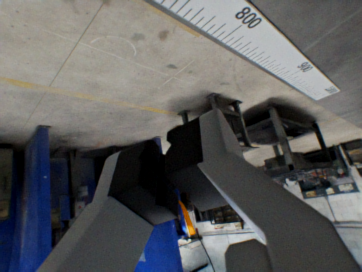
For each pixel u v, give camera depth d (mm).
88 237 50
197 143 50
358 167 7680
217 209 11516
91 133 2660
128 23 1240
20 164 2800
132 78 1744
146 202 57
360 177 7630
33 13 1079
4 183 2319
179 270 2734
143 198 56
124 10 1156
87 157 3590
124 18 1203
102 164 3762
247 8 124
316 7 136
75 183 2950
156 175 60
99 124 2456
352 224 7705
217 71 1877
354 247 7674
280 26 145
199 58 1662
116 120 2437
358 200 7632
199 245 12150
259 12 129
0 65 1360
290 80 221
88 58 1444
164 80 1855
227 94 2336
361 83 268
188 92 2131
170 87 1980
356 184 7685
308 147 7189
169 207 60
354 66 221
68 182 2996
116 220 55
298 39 162
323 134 5524
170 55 1567
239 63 1826
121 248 56
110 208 54
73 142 2834
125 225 57
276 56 176
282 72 202
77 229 51
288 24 145
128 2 1116
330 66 211
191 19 124
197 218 11985
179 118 2723
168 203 60
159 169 66
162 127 2914
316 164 3214
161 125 2837
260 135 3470
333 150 8021
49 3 1045
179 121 2820
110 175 60
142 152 60
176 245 2832
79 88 1742
